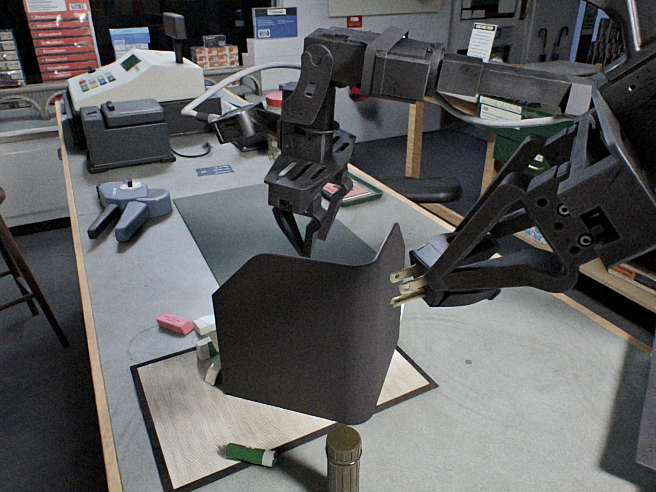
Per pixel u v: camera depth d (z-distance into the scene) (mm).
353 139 574
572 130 275
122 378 620
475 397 588
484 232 231
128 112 1243
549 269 224
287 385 552
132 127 1257
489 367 632
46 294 2467
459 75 434
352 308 480
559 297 766
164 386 604
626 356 647
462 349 663
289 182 476
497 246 288
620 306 2338
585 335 685
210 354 644
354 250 891
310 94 481
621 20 207
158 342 680
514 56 5063
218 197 1106
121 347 672
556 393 592
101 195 1052
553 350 659
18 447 1667
